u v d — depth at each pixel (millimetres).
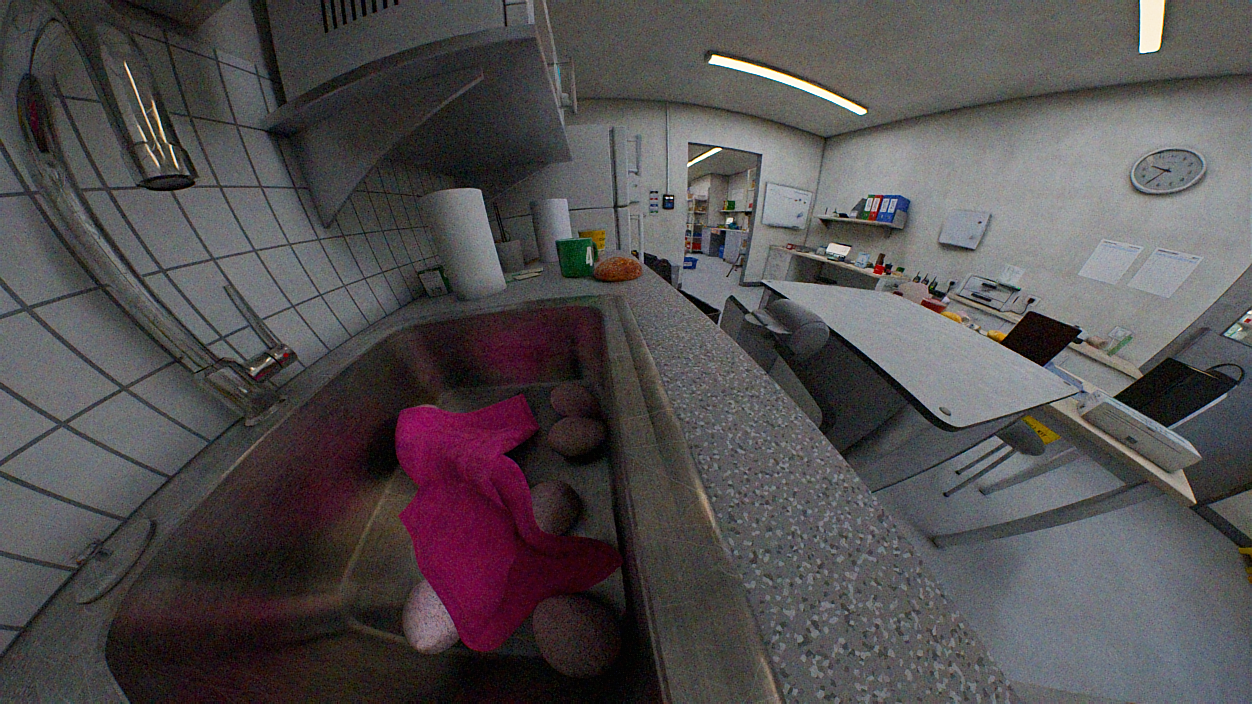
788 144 1705
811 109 1137
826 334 222
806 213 2289
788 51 565
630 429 122
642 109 1466
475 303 349
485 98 187
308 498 92
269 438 82
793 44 500
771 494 79
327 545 83
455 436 231
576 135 554
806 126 1469
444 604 70
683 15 443
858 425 182
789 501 74
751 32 489
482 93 174
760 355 264
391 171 292
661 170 1916
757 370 165
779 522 66
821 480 79
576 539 141
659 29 556
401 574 100
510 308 306
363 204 251
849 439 190
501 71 139
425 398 309
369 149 149
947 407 97
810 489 77
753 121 1548
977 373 117
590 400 296
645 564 58
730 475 92
